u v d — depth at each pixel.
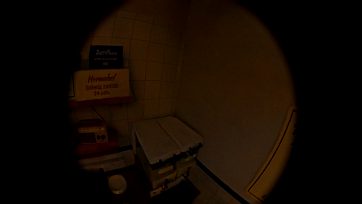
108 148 0.537
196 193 0.843
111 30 0.462
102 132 0.530
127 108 0.753
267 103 0.403
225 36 0.538
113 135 0.667
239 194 0.525
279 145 0.343
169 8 0.638
